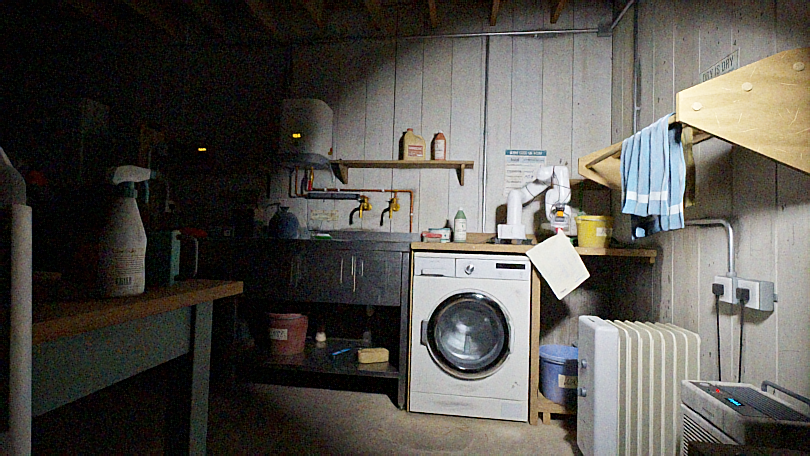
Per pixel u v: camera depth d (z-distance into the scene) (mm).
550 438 1897
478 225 2730
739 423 1026
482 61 2773
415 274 2133
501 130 2736
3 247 139
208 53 3053
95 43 3188
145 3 2782
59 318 582
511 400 2048
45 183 2717
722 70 1522
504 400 2051
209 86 3043
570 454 1760
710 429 1141
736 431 1037
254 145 2971
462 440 1854
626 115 2409
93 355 697
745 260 1386
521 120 2721
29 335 135
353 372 2193
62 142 2936
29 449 129
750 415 1031
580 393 1600
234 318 2297
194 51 3069
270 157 2951
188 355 952
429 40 2828
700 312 1632
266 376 2600
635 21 2258
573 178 2660
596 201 2635
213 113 3026
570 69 2692
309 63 2941
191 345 952
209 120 3028
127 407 2090
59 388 639
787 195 1217
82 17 3171
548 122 2697
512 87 2738
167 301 796
